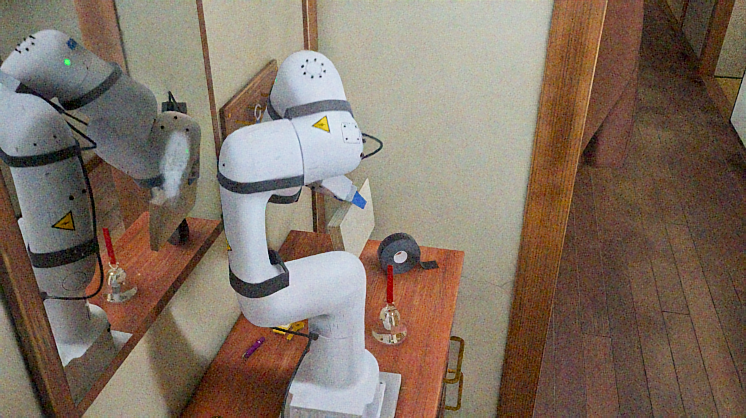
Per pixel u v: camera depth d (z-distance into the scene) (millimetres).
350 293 905
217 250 1142
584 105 1460
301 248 1457
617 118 1929
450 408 1636
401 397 1097
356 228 1228
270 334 1224
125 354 854
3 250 625
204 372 1148
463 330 1861
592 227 3157
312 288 881
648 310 2651
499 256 1715
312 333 925
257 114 1212
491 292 1776
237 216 794
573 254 2971
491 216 1661
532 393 1904
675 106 4382
